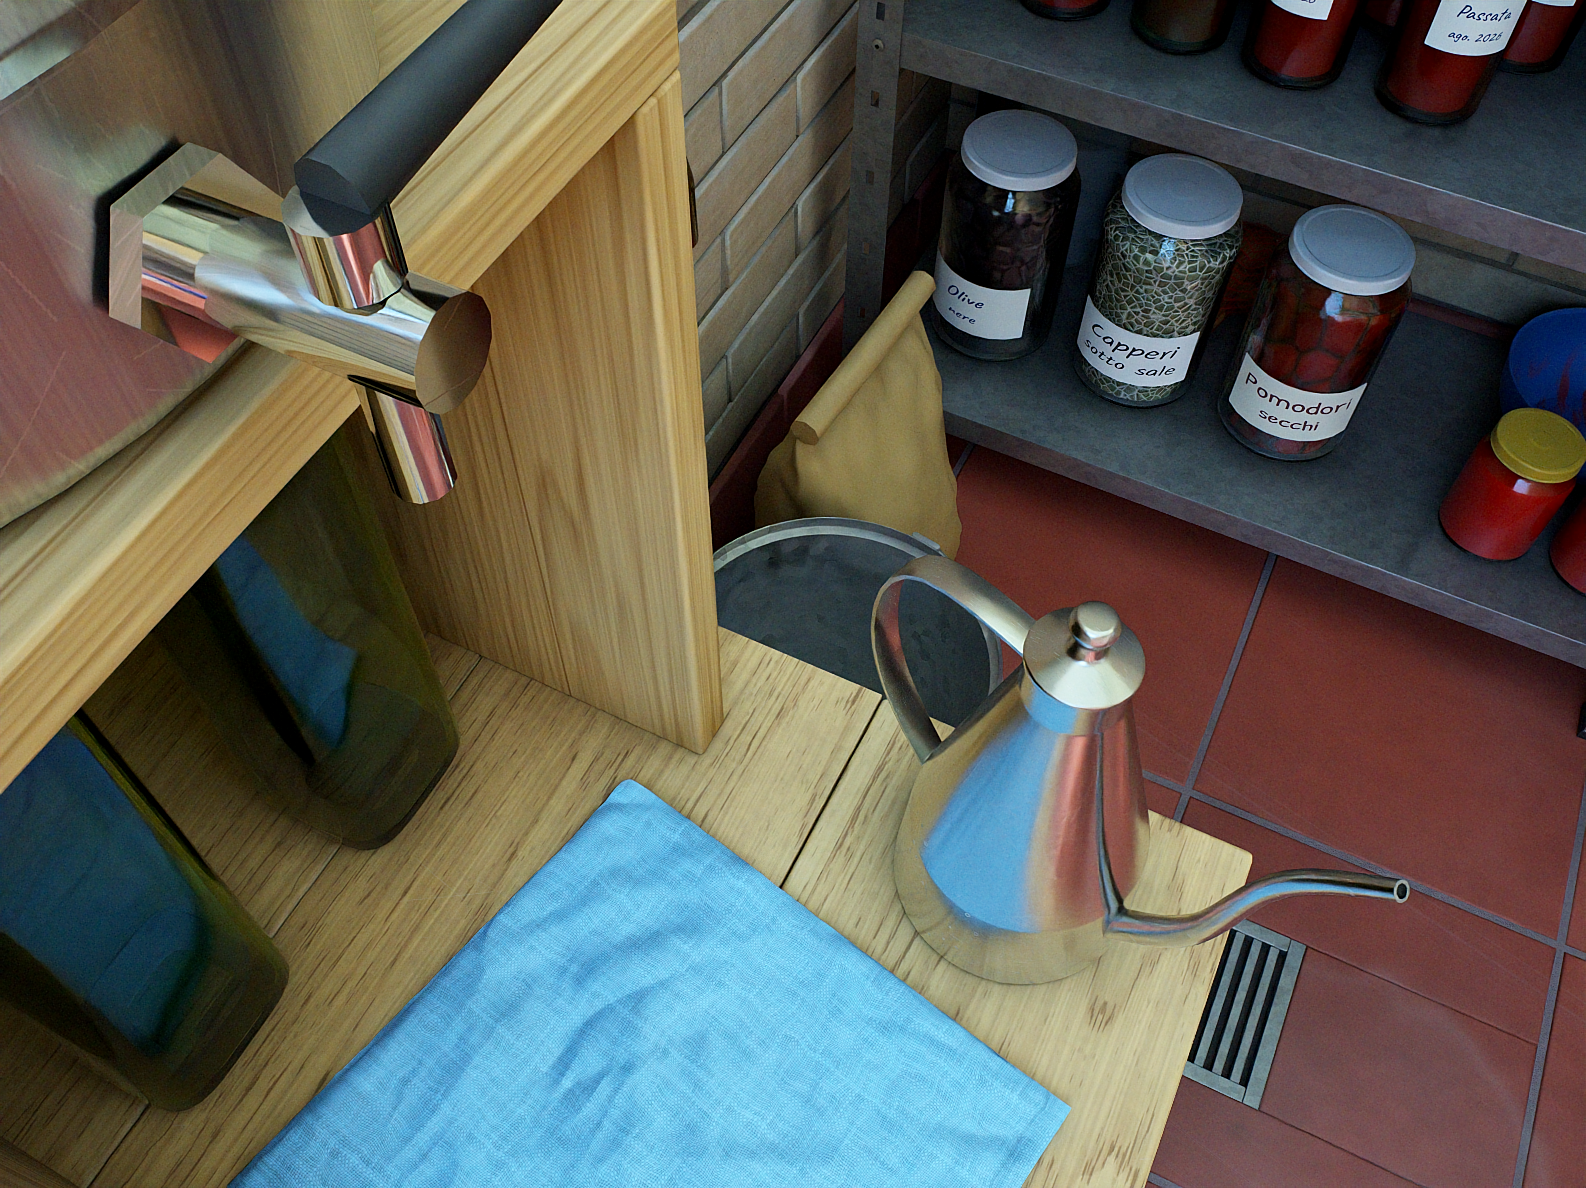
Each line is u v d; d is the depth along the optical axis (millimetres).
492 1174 451
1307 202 1373
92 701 560
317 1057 477
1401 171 931
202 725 554
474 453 450
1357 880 358
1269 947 1133
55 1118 463
